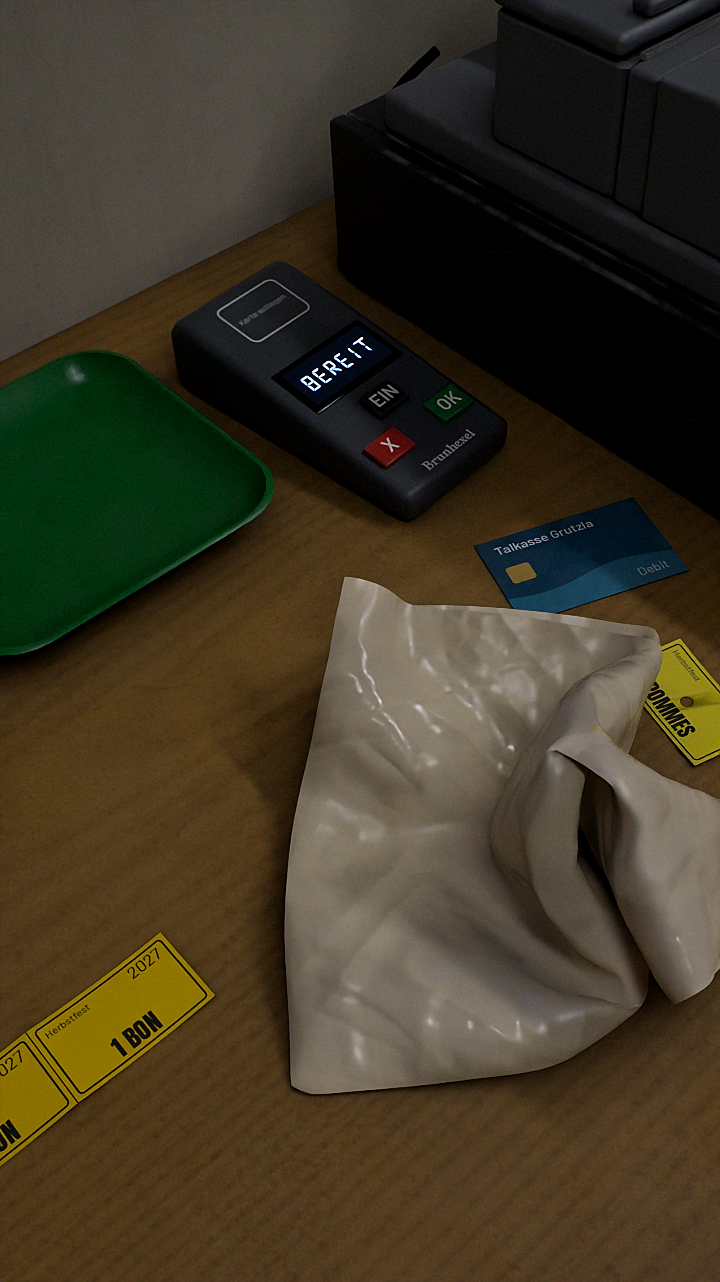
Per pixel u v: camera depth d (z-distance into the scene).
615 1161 0.447
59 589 0.623
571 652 0.545
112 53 0.698
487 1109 0.460
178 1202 0.444
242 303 0.698
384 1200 0.442
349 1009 0.468
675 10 0.567
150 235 0.782
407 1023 0.464
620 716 0.490
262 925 0.510
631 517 0.645
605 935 0.459
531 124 0.618
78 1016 0.488
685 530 0.639
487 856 0.522
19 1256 0.435
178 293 0.782
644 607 0.608
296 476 0.675
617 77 0.565
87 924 0.513
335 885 0.504
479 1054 0.458
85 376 0.713
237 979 0.495
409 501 0.638
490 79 0.685
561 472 0.669
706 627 0.599
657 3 0.558
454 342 0.728
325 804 0.529
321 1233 0.436
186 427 0.680
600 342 0.636
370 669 0.530
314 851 0.517
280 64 0.775
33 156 0.701
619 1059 0.470
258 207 0.826
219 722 0.574
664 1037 0.474
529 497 0.658
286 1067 0.473
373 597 0.541
